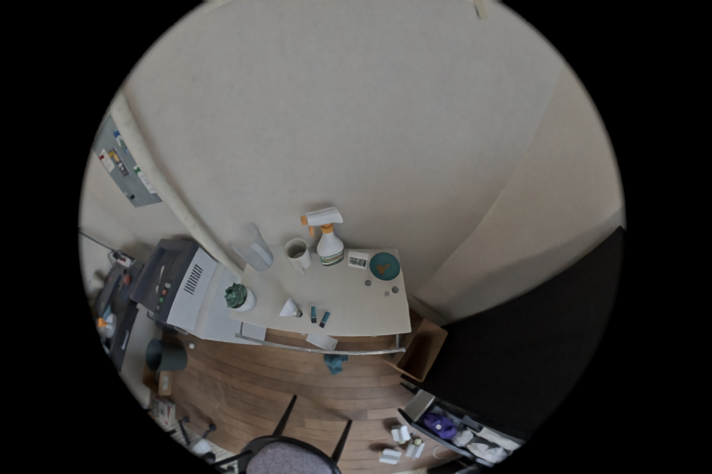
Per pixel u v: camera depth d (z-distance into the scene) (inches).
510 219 13.40
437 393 14.12
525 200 10.93
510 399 4.73
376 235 19.38
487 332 16.20
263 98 7.38
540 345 6.13
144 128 5.22
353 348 34.69
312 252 20.83
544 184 8.36
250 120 8.46
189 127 7.35
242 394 21.78
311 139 10.27
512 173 10.90
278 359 30.85
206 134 8.37
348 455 13.70
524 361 6.68
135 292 9.45
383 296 17.07
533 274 12.62
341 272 19.04
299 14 3.26
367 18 3.73
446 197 14.37
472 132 8.85
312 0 2.60
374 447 15.34
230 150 10.05
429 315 37.66
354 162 11.90
